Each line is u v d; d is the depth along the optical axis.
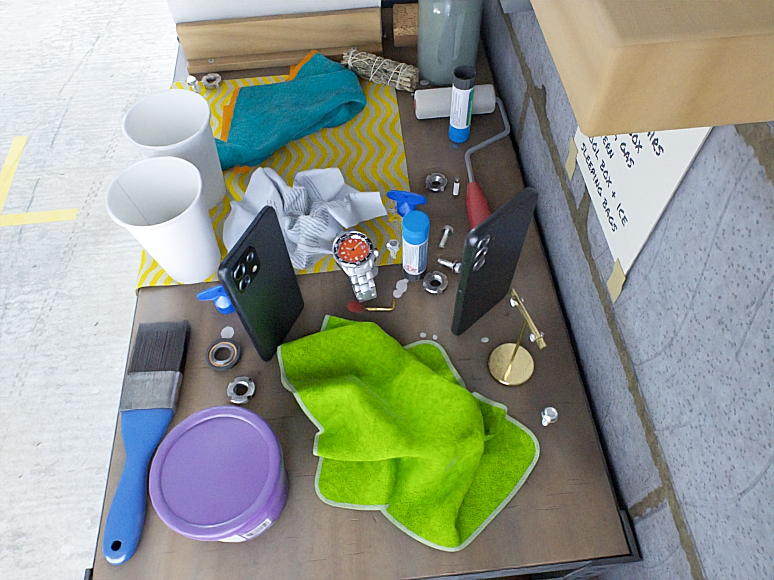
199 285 0.611
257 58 0.794
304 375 0.538
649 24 0.081
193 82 0.750
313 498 0.492
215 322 0.587
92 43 2.330
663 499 0.418
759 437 0.303
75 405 1.502
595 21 0.084
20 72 2.243
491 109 0.724
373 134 0.724
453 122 0.691
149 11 2.438
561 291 0.604
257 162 0.694
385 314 0.587
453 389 0.495
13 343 1.605
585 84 0.089
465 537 0.470
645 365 0.426
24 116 2.106
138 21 2.402
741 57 0.082
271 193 0.626
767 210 0.280
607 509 0.481
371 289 0.565
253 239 0.444
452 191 0.672
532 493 0.490
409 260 0.571
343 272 0.615
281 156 0.708
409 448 0.463
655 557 0.441
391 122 0.735
